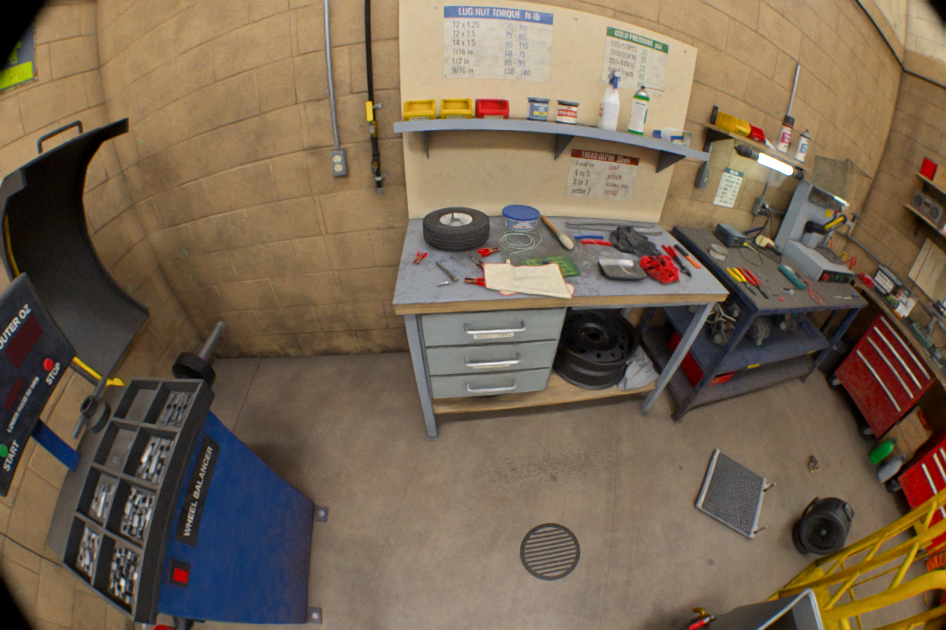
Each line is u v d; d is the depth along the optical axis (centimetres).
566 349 141.5
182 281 131.1
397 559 104.6
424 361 111.5
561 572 102.5
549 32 84.2
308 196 119.2
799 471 120.9
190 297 139.2
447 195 127.5
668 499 123.3
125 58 44.1
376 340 181.3
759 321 143.1
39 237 33.4
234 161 99.5
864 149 103.0
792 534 93.9
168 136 80.2
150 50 49.2
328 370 176.7
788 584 74.9
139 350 103.8
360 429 149.8
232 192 108.5
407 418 156.9
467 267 104.1
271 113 91.1
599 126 101.1
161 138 79.2
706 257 125.5
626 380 148.4
